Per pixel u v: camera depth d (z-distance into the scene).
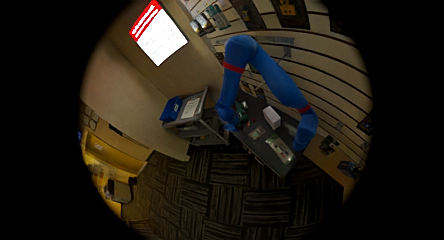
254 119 0.791
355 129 0.222
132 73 1.007
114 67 0.727
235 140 1.695
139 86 1.134
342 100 0.246
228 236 0.782
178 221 1.131
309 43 0.231
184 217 1.168
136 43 0.734
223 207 1.124
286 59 0.399
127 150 1.926
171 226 1.072
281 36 0.283
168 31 0.668
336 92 0.258
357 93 0.158
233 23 0.416
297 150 0.556
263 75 0.335
